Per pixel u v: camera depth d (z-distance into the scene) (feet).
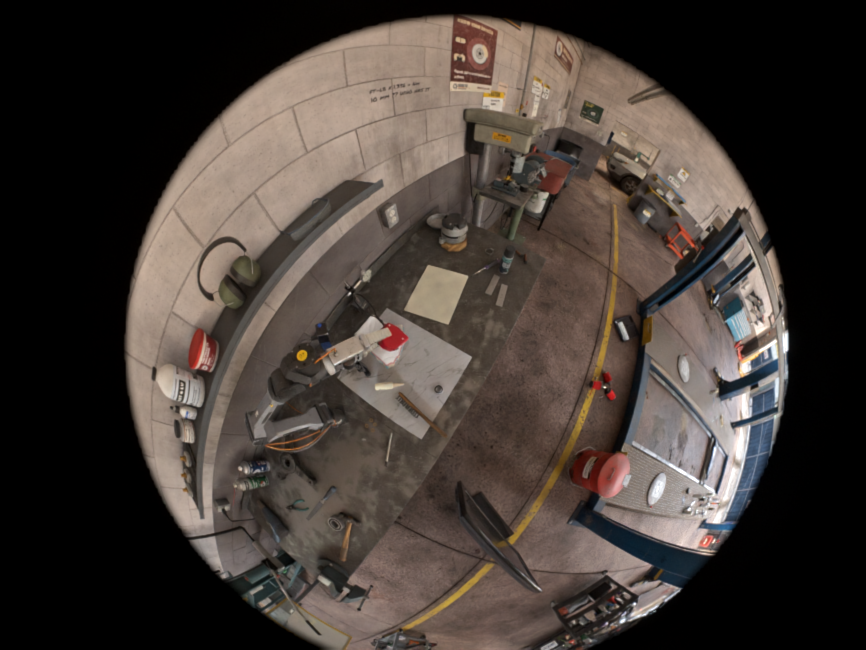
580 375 5.837
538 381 5.750
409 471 2.326
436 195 3.465
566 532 4.104
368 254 2.936
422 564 3.735
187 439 0.514
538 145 6.404
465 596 3.171
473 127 2.388
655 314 6.884
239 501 1.479
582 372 5.871
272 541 2.412
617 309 6.761
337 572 1.451
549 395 5.620
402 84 0.948
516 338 6.161
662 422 5.231
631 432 4.703
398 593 3.084
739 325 5.579
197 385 0.736
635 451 4.453
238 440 1.631
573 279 7.069
